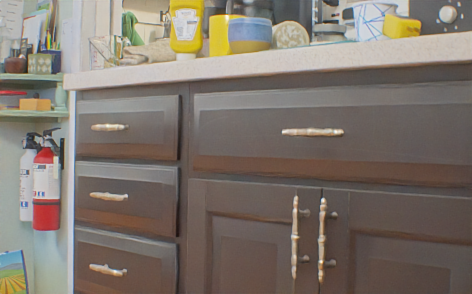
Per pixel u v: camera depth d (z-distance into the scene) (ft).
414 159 3.834
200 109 5.088
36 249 11.161
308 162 4.381
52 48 10.546
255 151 4.695
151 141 5.489
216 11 6.796
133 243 5.685
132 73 5.597
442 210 3.707
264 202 4.636
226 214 4.900
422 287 3.795
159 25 16.463
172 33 5.517
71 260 10.293
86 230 6.198
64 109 10.365
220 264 4.939
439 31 4.063
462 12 3.953
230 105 4.877
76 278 6.287
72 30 10.307
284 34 5.191
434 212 3.742
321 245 4.149
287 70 4.439
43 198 10.259
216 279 4.984
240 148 4.795
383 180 4.019
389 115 3.951
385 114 3.970
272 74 4.622
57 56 10.447
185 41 5.495
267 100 4.640
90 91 6.237
